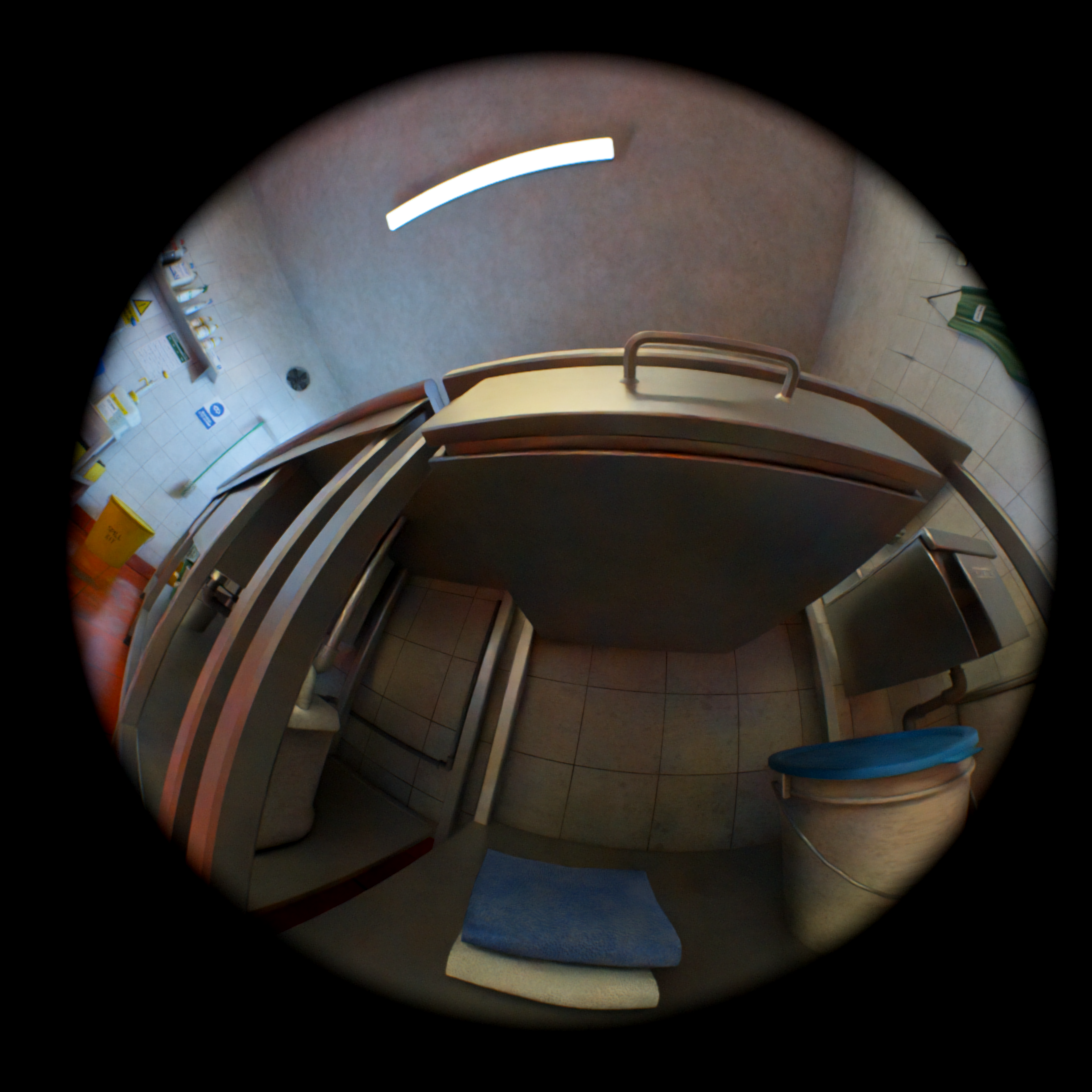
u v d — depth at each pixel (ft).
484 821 1.043
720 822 0.946
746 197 1.358
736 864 0.576
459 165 1.474
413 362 5.476
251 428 3.581
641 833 1.022
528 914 0.256
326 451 1.220
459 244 2.985
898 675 0.753
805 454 0.379
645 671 1.822
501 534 0.822
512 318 4.450
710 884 0.473
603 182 1.823
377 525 0.536
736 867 0.550
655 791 1.215
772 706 1.398
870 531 0.441
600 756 1.450
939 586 0.571
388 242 2.686
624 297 3.743
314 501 0.566
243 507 0.880
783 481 0.437
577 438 0.521
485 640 2.102
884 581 1.063
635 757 1.407
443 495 1.406
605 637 1.587
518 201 2.251
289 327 3.546
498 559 0.968
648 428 0.448
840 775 0.327
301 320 3.797
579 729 1.603
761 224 1.676
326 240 2.167
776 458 0.430
